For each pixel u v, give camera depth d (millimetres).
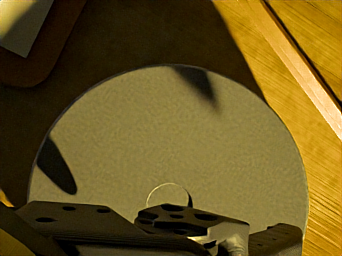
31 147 273
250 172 261
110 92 256
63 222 161
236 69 275
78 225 159
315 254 282
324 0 276
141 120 257
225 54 275
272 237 215
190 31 274
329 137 279
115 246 154
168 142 258
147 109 257
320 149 279
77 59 272
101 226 160
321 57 277
